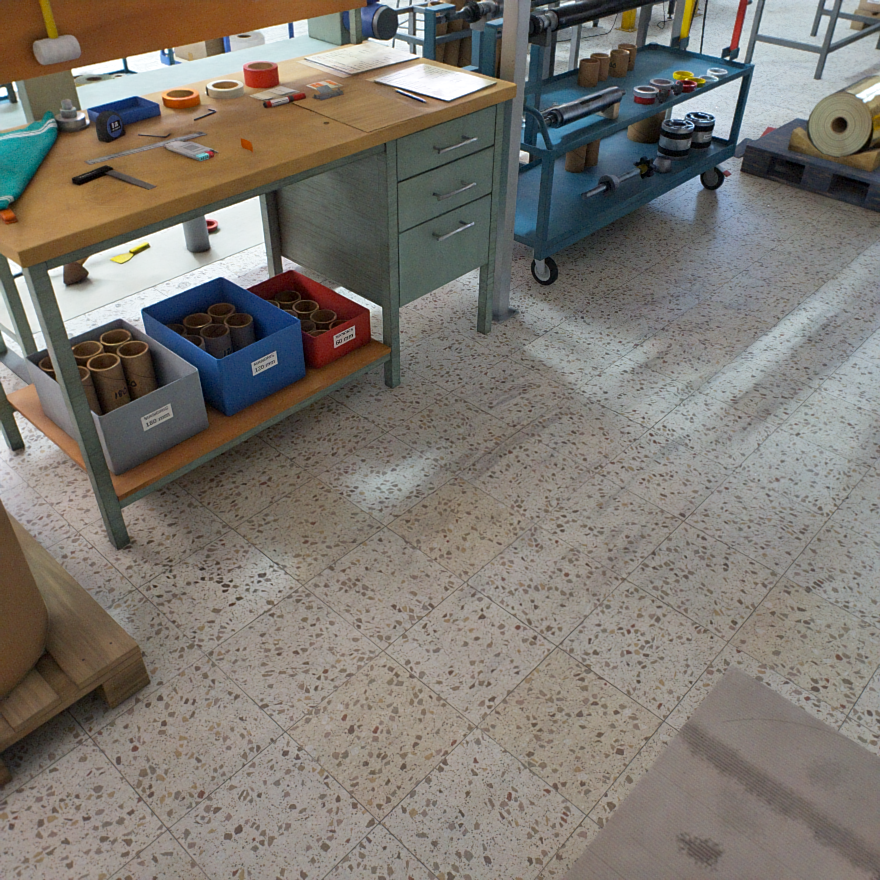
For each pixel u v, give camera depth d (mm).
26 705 1760
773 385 2967
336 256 2849
